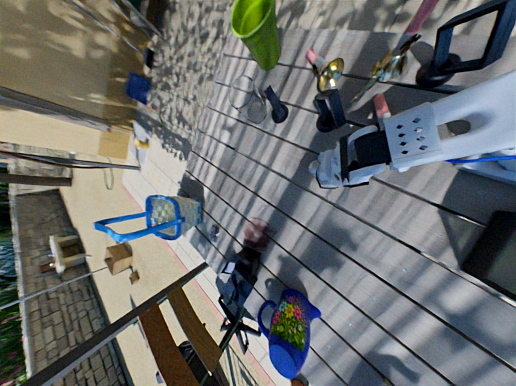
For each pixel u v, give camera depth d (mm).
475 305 207
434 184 223
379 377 263
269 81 355
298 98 321
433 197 224
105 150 2210
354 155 154
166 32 1814
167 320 1977
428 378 232
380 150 116
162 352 476
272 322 268
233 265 403
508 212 182
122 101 2091
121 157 2422
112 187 2853
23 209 4541
